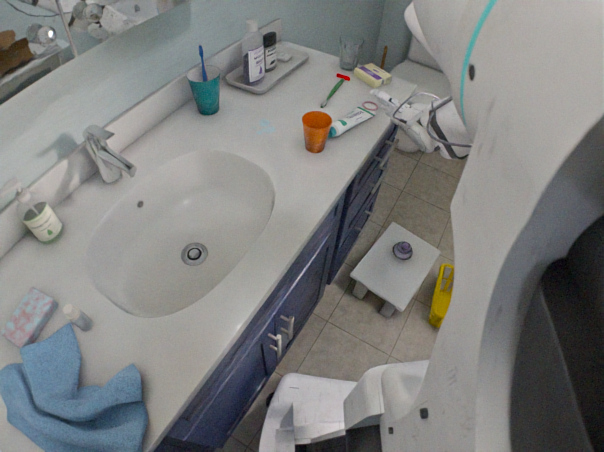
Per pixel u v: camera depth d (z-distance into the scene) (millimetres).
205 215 926
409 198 1962
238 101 1015
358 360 1406
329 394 976
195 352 574
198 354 572
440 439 133
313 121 869
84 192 782
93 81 714
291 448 943
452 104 573
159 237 874
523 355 86
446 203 1952
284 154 879
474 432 99
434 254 1500
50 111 651
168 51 869
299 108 1002
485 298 96
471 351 106
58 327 578
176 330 596
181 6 824
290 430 976
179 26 856
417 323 1511
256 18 1117
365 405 300
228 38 1050
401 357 1416
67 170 739
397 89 1096
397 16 2139
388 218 1868
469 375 107
